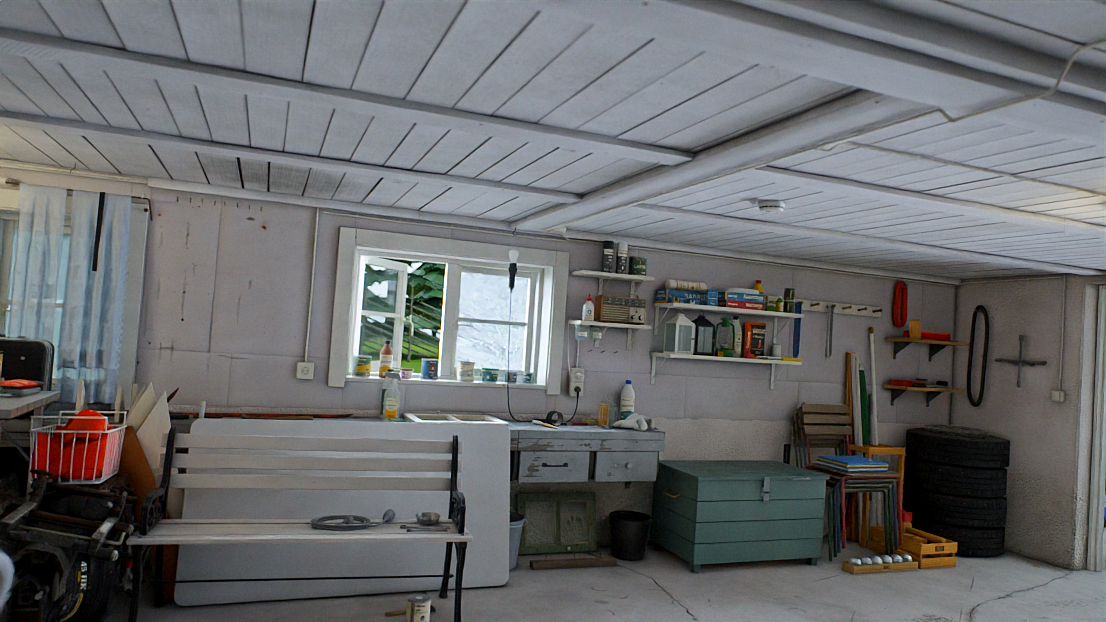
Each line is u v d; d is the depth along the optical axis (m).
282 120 2.398
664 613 3.483
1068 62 1.463
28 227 3.380
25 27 1.734
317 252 3.933
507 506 3.775
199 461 3.180
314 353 3.924
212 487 3.171
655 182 2.797
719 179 2.815
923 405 5.515
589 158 2.627
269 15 1.568
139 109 2.384
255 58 1.837
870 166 2.477
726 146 2.274
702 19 1.286
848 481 4.533
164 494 3.084
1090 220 3.111
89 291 3.497
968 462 4.865
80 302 3.446
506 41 1.621
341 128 2.447
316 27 1.612
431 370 4.173
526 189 3.205
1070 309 4.839
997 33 1.420
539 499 4.346
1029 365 5.070
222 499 3.297
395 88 1.997
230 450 3.348
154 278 3.649
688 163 2.476
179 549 3.198
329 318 3.954
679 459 4.744
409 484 3.399
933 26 1.386
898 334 5.427
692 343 4.558
